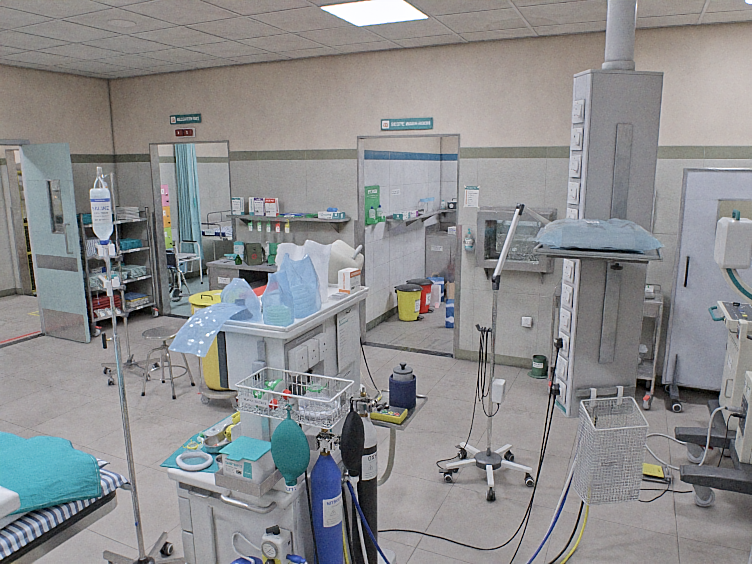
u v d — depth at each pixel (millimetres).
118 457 3572
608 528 2851
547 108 4655
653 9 3721
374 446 2050
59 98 6088
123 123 6669
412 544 2751
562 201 4741
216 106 6051
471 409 4289
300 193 5806
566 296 2274
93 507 1771
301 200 5817
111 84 6636
